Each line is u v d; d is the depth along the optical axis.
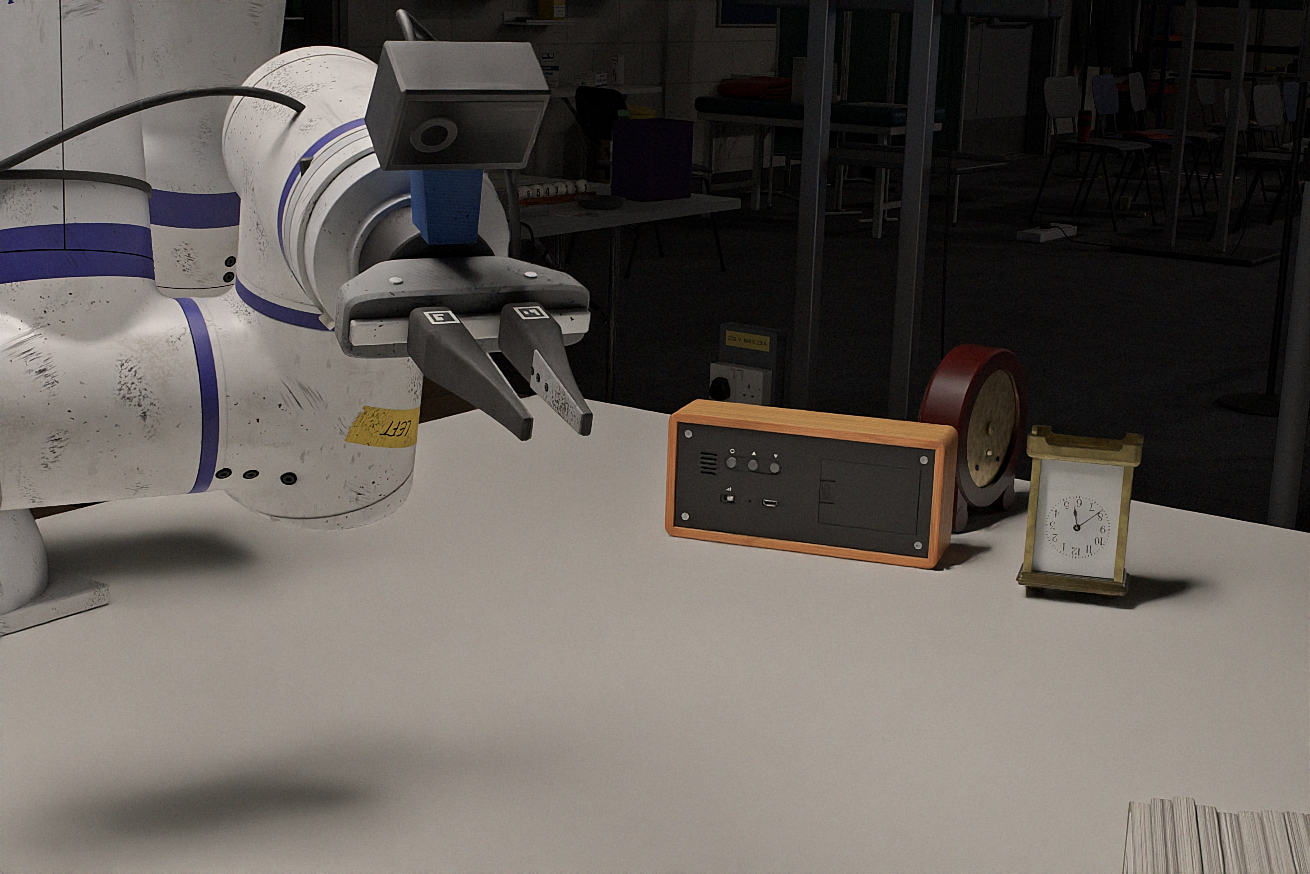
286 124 0.928
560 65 9.942
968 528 1.635
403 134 0.805
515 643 1.318
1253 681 1.295
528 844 1.016
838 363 6.617
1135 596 1.468
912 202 4.291
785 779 1.110
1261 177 12.226
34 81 0.930
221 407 0.955
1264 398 6.132
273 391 0.966
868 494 1.521
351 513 1.013
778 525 1.550
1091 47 15.027
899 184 12.517
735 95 10.248
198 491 0.989
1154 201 12.043
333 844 1.008
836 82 10.056
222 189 1.258
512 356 0.819
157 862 0.982
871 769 1.129
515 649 1.306
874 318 7.523
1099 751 1.167
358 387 0.980
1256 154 10.223
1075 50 15.251
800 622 1.381
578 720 1.187
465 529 1.581
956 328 7.368
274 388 0.967
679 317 7.394
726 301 7.795
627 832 1.035
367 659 1.278
